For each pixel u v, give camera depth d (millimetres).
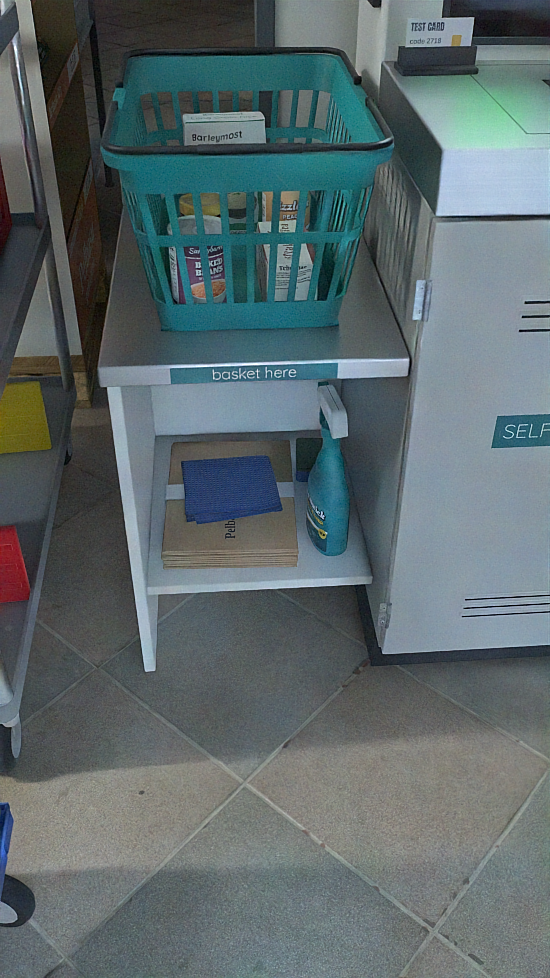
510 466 1148
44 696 1426
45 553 1471
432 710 1411
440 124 947
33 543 1487
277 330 1106
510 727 1387
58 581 1631
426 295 979
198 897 1171
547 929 1141
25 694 1429
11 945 1119
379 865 1208
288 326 1107
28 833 1240
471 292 986
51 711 1403
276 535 1410
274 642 1520
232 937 1130
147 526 1433
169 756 1341
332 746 1357
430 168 934
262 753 1346
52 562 1670
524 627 1350
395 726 1387
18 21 1424
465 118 965
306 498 1545
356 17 1394
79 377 2022
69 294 1896
